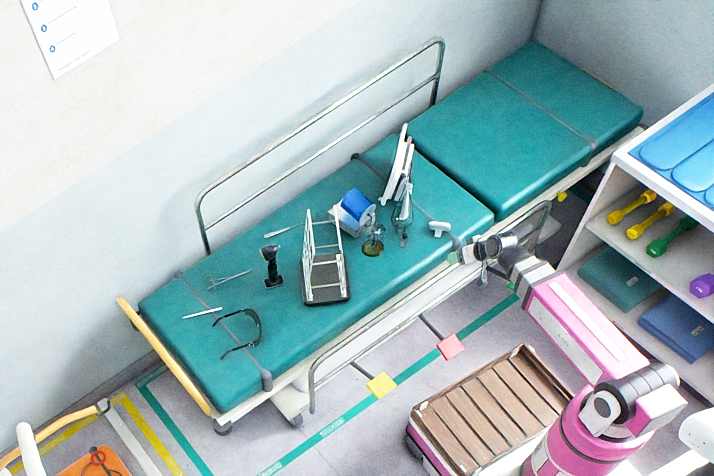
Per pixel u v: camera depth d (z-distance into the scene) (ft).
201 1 5.935
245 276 7.755
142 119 6.519
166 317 7.717
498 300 9.375
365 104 8.239
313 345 7.357
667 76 7.921
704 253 7.594
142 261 8.063
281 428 9.173
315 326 7.352
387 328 8.554
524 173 7.669
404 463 8.703
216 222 7.801
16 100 5.644
